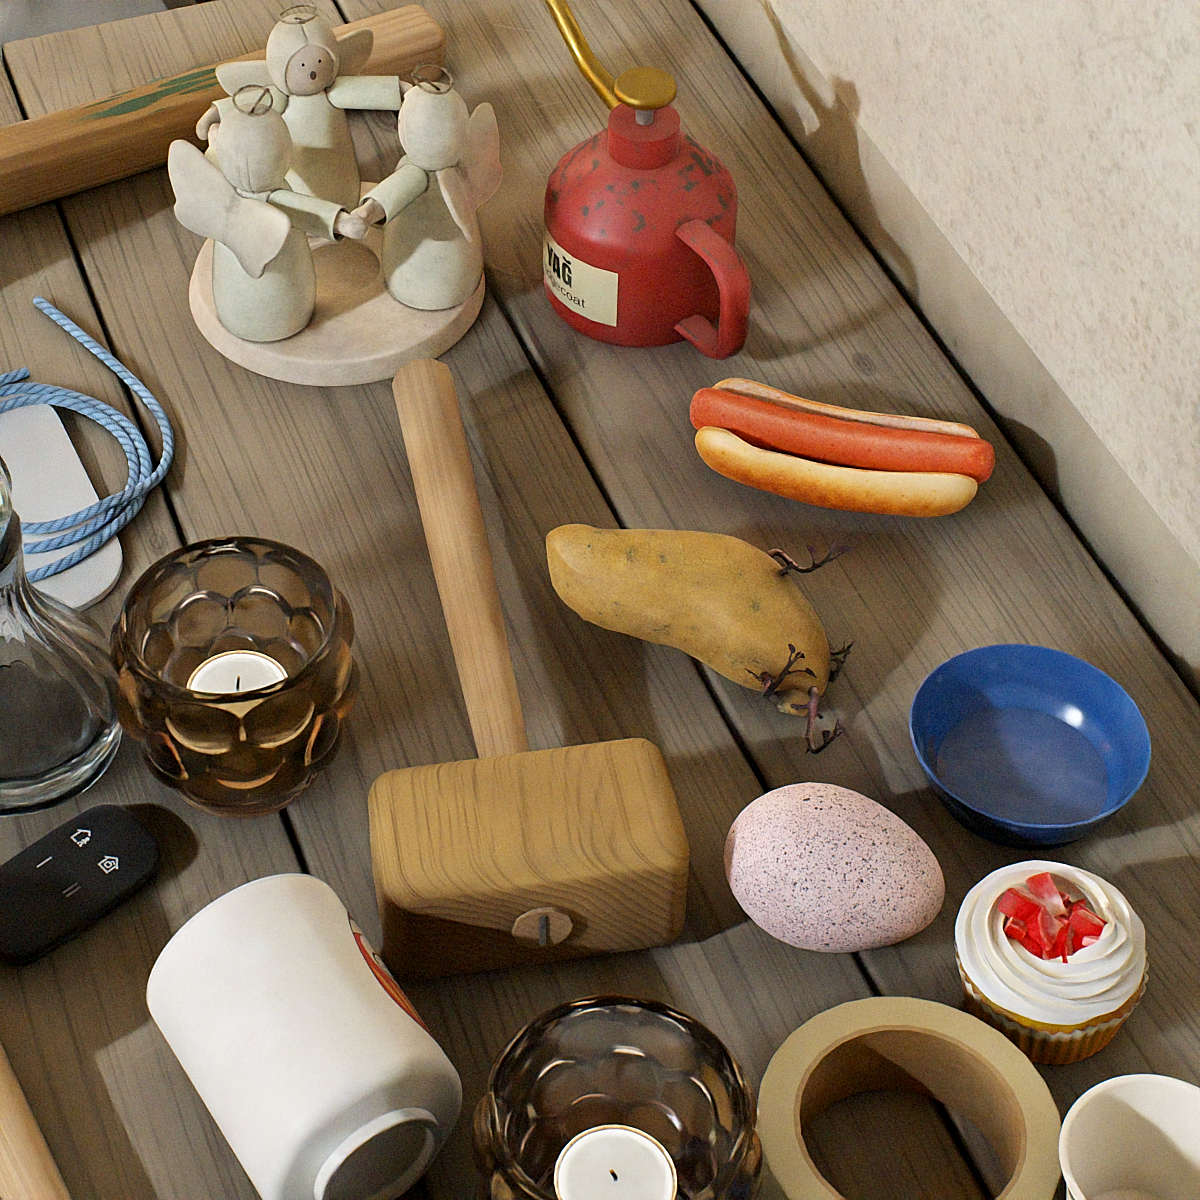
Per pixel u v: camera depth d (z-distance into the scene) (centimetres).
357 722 107.2
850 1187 91.6
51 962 99.0
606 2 144.4
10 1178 90.1
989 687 106.5
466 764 98.0
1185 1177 89.3
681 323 122.6
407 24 137.3
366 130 136.4
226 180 118.7
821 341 123.7
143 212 131.7
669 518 115.3
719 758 105.5
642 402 120.8
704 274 121.6
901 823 97.1
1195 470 104.3
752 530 114.7
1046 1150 88.5
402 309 124.1
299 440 119.4
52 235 130.5
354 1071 86.7
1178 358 103.6
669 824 95.8
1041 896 94.6
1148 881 100.8
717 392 115.2
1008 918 94.4
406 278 122.8
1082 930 93.5
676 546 106.6
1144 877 100.9
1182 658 108.9
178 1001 91.0
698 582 105.6
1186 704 107.1
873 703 107.4
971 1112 93.1
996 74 112.8
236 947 90.5
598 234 119.9
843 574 112.7
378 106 124.6
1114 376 108.9
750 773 105.0
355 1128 86.8
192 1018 90.4
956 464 112.9
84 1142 93.4
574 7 144.1
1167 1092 87.8
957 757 104.7
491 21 143.2
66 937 98.9
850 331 124.1
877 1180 91.8
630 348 123.5
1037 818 102.5
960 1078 92.5
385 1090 86.9
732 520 115.2
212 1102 89.7
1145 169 102.7
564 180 121.9
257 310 121.0
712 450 114.3
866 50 125.0
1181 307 102.4
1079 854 101.7
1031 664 106.1
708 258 117.6
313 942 90.7
